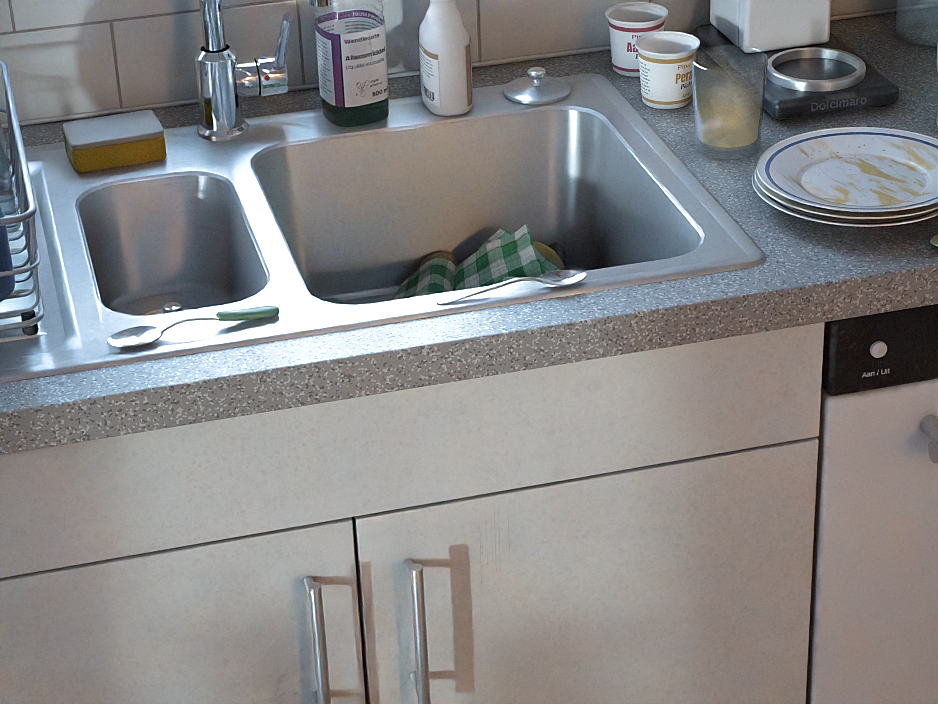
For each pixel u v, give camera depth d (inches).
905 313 76.33
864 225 75.13
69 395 68.11
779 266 74.36
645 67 86.87
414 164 87.45
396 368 70.29
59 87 88.31
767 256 75.09
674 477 77.27
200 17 88.48
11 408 67.51
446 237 89.15
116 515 71.97
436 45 85.87
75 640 73.87
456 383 73.02
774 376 76.33
